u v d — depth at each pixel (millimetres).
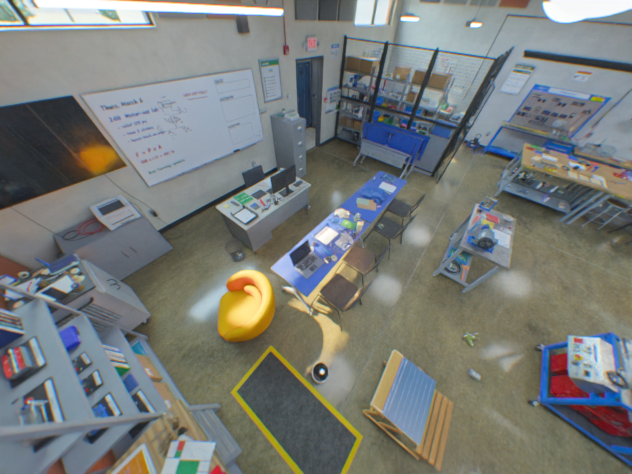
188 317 2683
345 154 5922
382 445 1981
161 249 3216
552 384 2226
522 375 2436
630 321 2959
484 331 2761
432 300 3024
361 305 2917
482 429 2094
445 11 5430
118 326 2117
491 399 2266
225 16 2736
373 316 2820
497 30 5090
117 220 2571
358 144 6122
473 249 2610
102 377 1501
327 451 1927
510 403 2250
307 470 1840
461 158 6145
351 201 3306
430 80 4184
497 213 3126
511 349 2625
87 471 1311
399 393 1752
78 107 2113
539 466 1935
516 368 2482
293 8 3447
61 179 2271
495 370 2457
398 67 4459
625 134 4833
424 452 1725
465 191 4979
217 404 2067
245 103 3611
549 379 2274
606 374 1730
